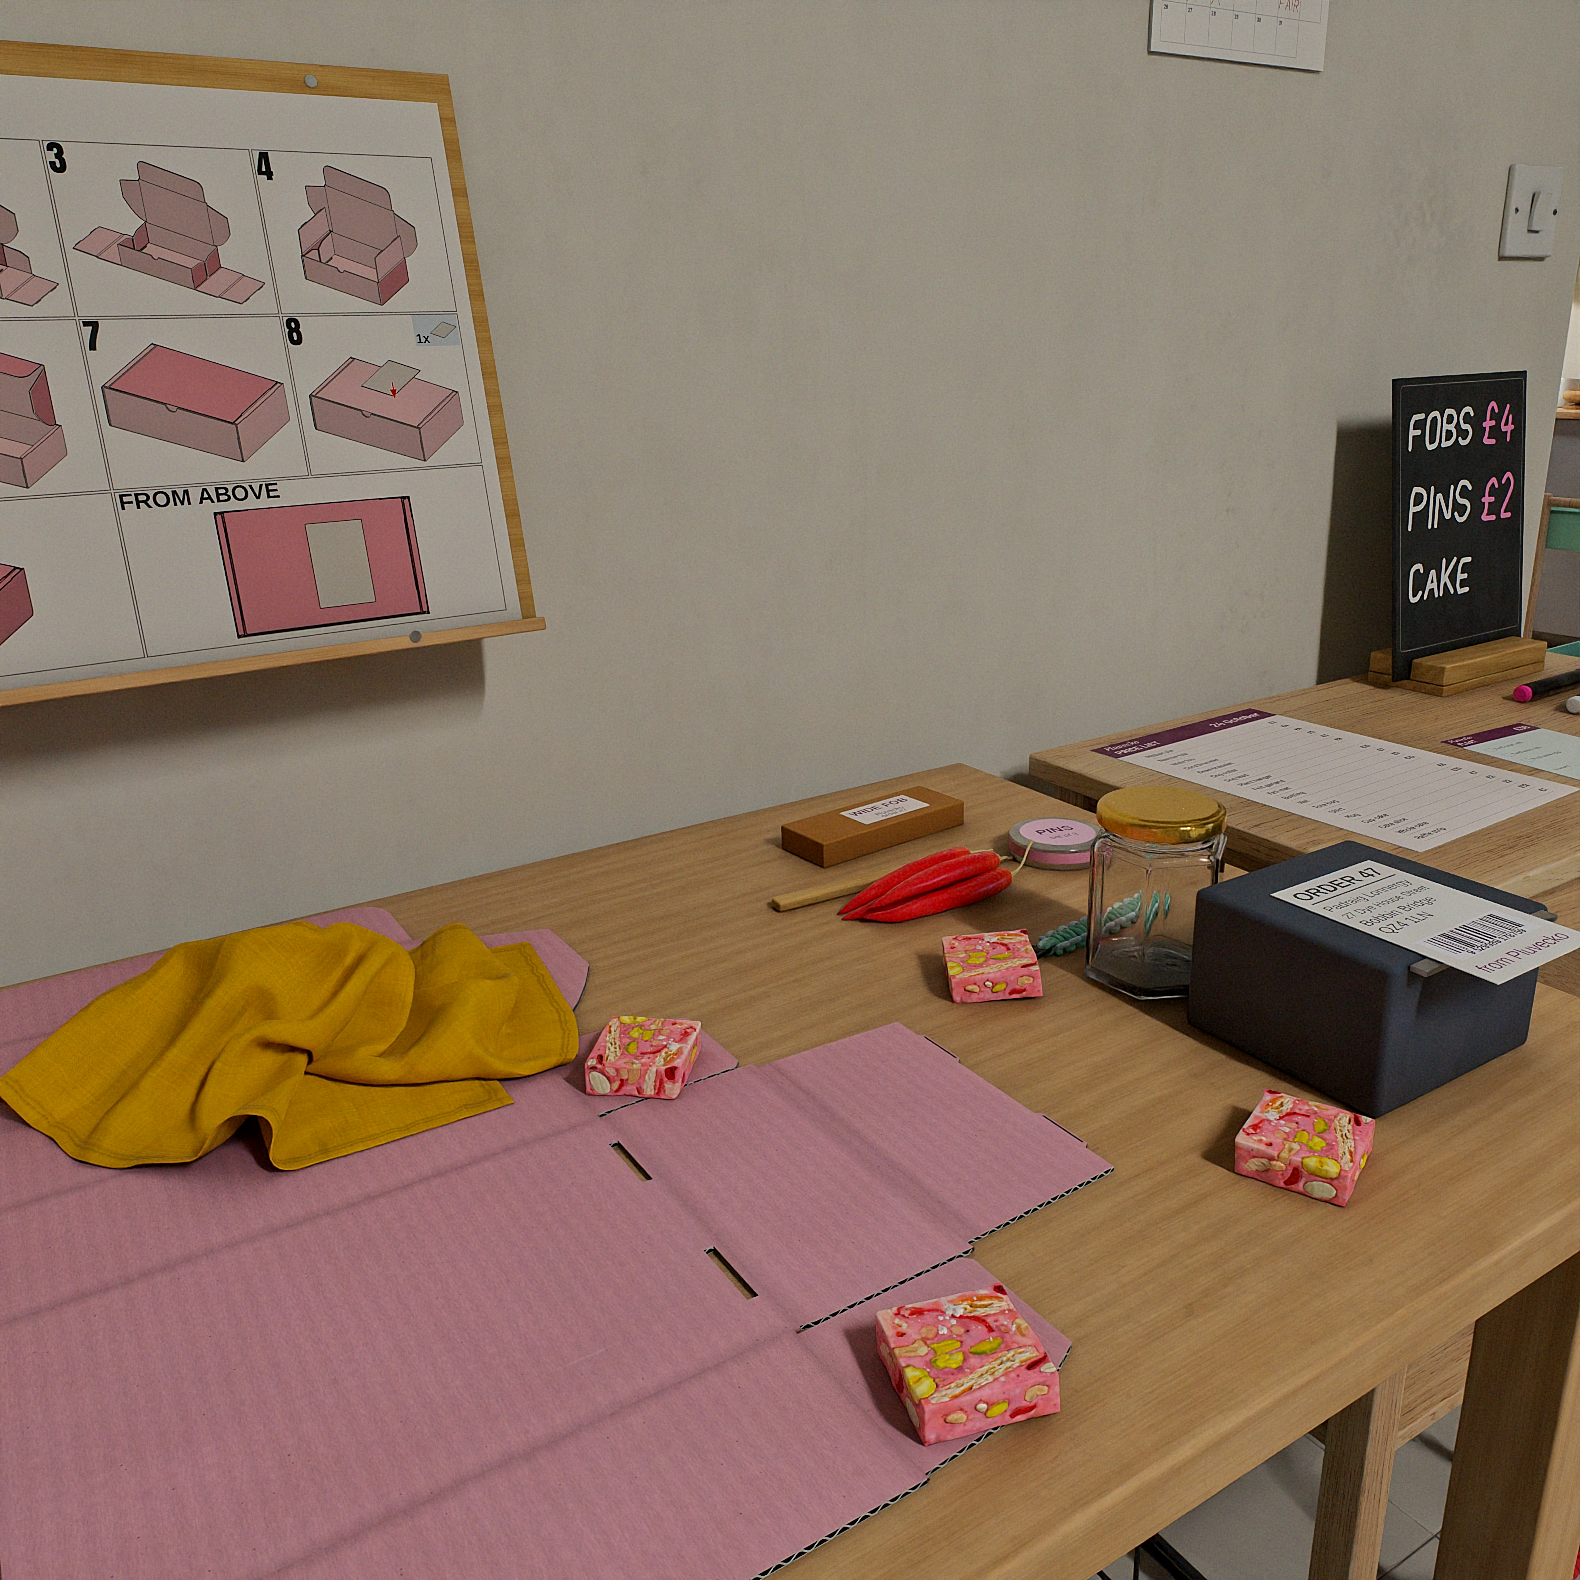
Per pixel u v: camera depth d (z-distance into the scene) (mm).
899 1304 481
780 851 919
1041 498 1103
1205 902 647
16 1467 421
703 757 991
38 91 666
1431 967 565
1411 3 1189
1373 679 1306
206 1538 394
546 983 729
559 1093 623
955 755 1124
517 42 794
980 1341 440
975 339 1027
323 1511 402
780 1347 462
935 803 951
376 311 756
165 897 810
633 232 861
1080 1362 456
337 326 745
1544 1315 656
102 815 779
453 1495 407
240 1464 420
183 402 707
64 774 763
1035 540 1111
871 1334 467
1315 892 641
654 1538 390
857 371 977
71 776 765
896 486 1022
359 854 868
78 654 687
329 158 739
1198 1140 578
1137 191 1076
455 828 899
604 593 914
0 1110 623
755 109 884
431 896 860
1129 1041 660
